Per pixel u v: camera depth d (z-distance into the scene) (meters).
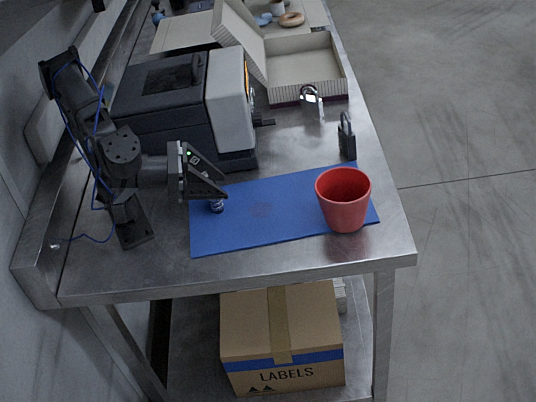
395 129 2.799
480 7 3.891
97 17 1.610
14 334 0.961
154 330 1.924
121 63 1.745
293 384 1.493
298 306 1.468
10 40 0.788
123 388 1.506
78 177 1.276
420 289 2.022
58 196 1.144
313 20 1.739
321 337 1.382
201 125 1.163
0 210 0.991
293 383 1.489
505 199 2.300
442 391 1.682
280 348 1.374
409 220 2.302
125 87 1.218
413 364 1.785
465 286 1.993
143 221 1.169
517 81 3.012
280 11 1.789
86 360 1.290
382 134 2.781
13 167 1.069
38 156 1.174
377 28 3.742
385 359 1.327
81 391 1.215
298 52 1.665
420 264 2.113
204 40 1.740
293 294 1.502
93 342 1.361
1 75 1.035
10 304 0.970
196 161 0.976
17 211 1.066
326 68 1.564
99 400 1.311
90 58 1.521
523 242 2.098
